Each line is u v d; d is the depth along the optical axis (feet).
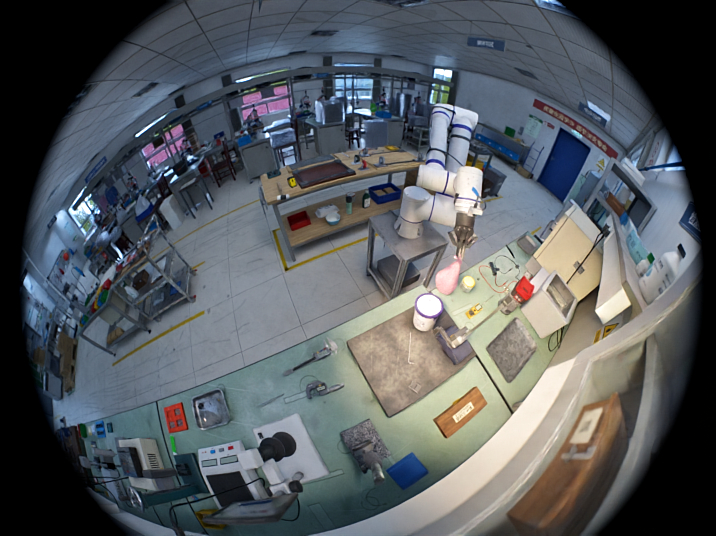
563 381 0.584
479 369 2.185
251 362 4.552
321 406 1.981
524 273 3.084
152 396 3.360
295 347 2.365
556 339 2.304
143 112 4.761
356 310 5.488
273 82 8.980
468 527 0.213
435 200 3.306
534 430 0.479
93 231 6.750
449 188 2.276
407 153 5.978
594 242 1.600
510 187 10.850
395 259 5.442
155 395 3.417
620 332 0.326
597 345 0.468
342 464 1.599
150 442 1.073
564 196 11.090
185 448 1.351
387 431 1.828
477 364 2.225
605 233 1.205
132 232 6.380
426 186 2.393
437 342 2.182
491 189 9.169
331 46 8.483
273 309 5.446
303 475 1.428
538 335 2.372
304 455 1.572
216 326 5.041
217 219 8.032
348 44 8.169
